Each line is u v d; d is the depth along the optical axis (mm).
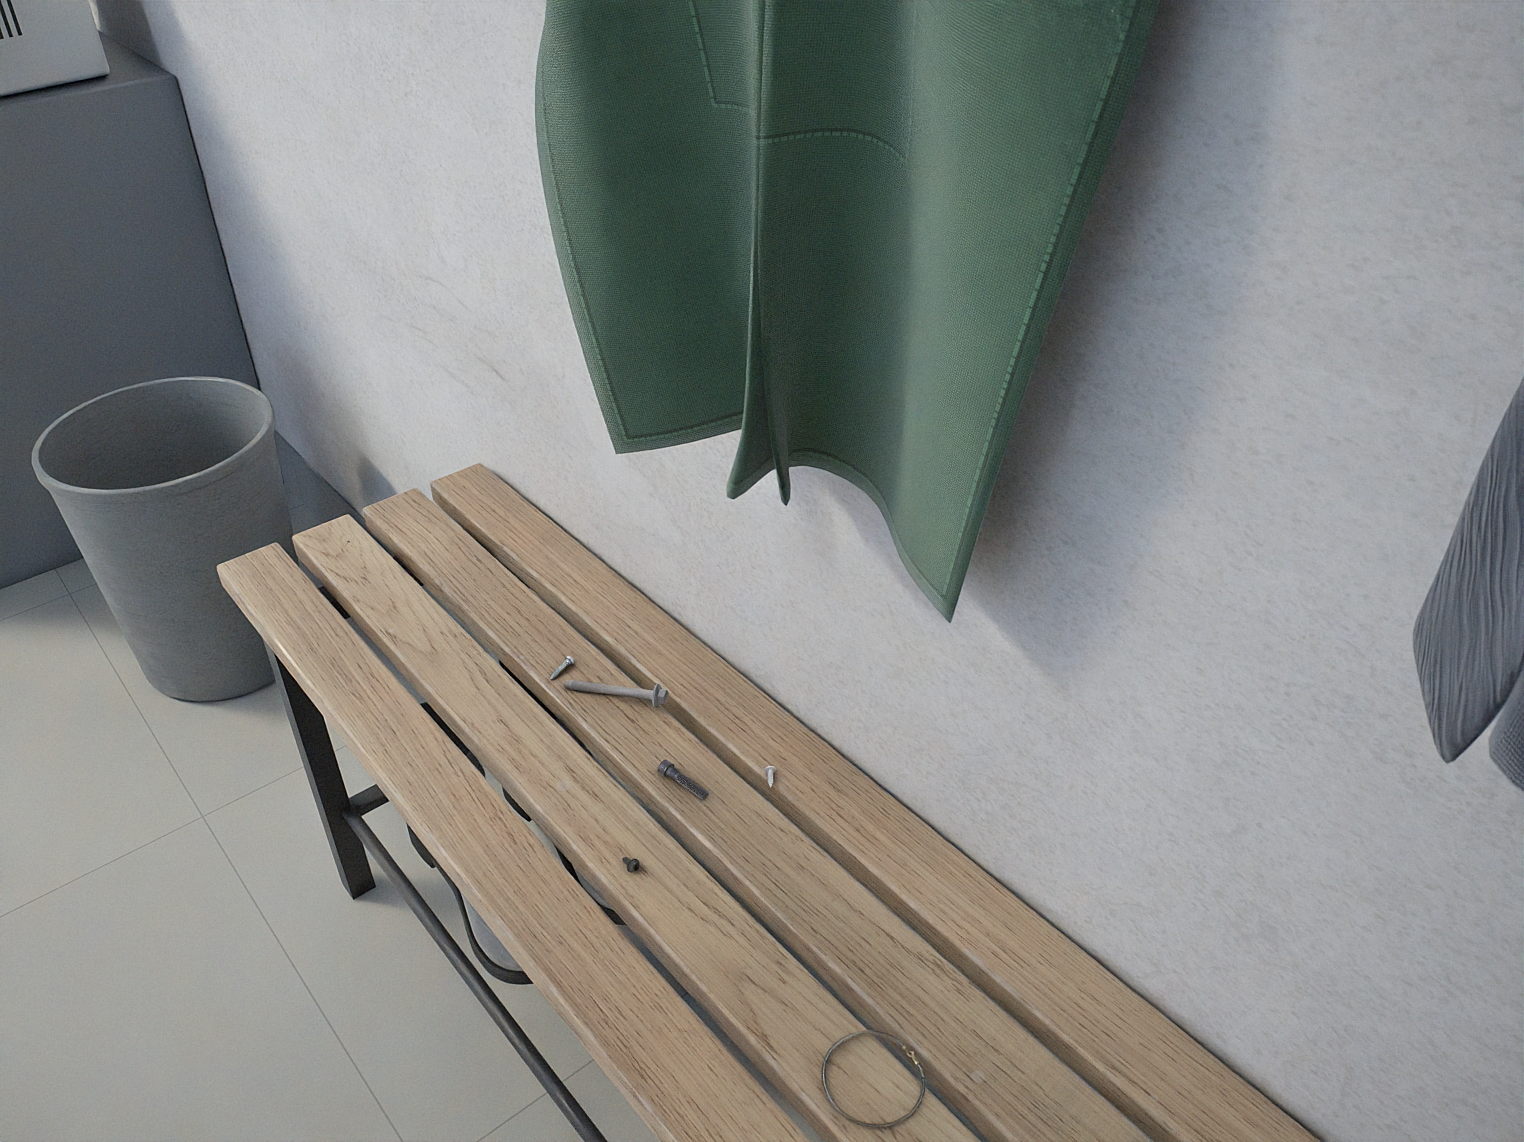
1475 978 605
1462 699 445
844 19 630
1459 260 478
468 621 1145
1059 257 573
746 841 915
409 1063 1244
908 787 949
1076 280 631
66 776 1565
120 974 1325
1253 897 705
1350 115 489
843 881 885
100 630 1805
